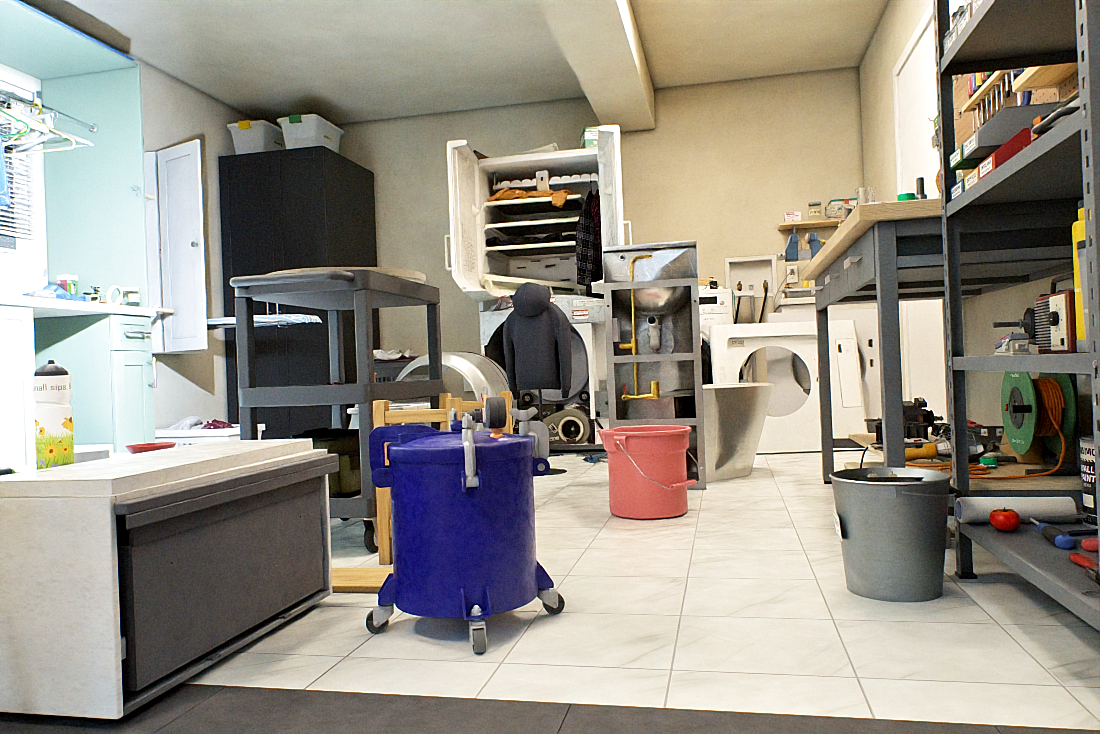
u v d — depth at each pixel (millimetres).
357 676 1410
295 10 4272
